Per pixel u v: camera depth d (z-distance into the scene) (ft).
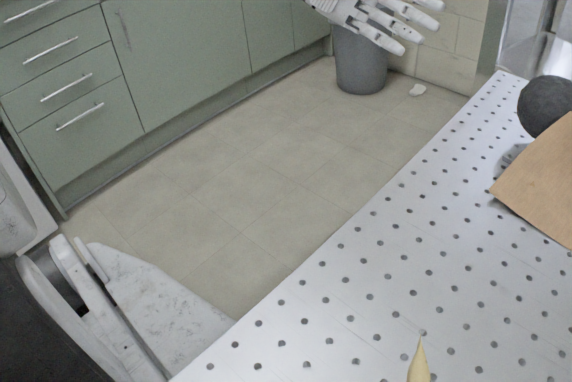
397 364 0.831
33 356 1.161
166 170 5.230
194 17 4.773
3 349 1.081
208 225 4.413
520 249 1.014
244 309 3.581
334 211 4.385
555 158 1.148
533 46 4.393
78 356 1.287
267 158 5.197
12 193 1.113
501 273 0.967
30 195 3.931
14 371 1.120
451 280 0.976
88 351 1.340
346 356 0.862
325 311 0.956
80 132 4.325
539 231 1.050
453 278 0.979
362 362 0.846
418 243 1.078
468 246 1.048
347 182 4.711
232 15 5.204
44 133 3.972
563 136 1.131
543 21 4.635
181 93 5.206
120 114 4.641
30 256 2.294
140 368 1.695
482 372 0.782
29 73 3.542
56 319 1.224
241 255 4.057
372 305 0.953
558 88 1.126
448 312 0.909
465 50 5.478
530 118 1.212
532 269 0.960
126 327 2.139
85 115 4.146
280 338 0.913
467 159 1.319
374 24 5.237
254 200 4.639
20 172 3.740
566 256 0.970
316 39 6.784
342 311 0.951
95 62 4.072
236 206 4.594
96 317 2.002
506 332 0.843
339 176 4.803
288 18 6.030
